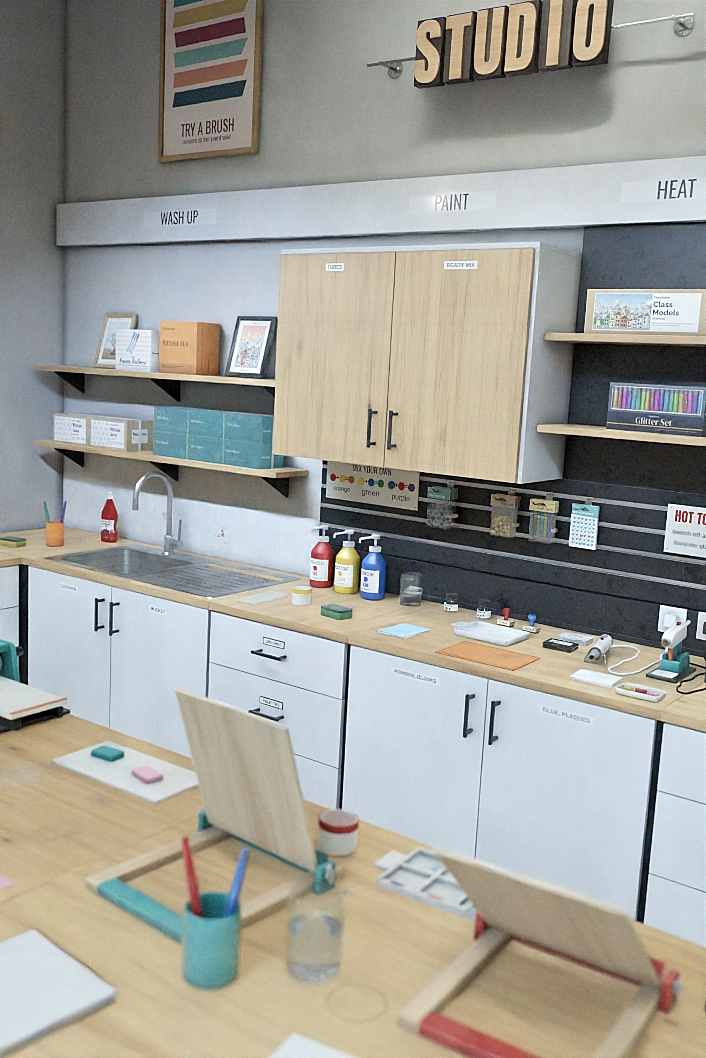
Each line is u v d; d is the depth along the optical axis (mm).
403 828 3203
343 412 3546
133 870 1677
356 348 3488
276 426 3729
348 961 1480
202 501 4430
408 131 3669
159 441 4313
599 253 3277
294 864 1742
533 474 3254
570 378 3375
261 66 4025
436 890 1685
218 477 4361
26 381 4742
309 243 3975
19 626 4270
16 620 4229
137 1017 1332
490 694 2973
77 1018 1317
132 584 3832
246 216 4069
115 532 4621
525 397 3158
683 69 3094
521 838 2959
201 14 4167
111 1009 1346
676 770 2668
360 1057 1277
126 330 4354
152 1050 1271
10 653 2495
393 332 3395
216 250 4260
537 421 3227
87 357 4794
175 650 3731
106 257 4653
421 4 3590
